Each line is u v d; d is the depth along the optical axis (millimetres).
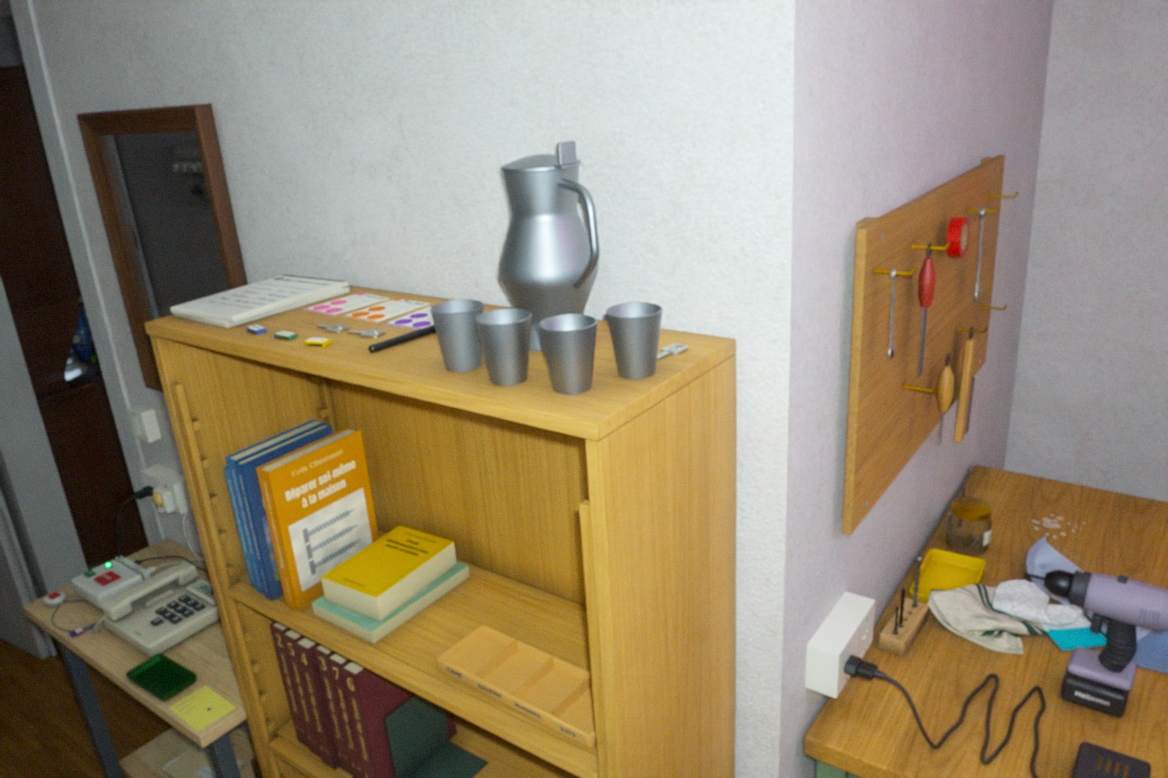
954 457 1805
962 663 1331
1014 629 1372
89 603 1857
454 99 1138
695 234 991
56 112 1783
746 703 1176
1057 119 2047
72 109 1750
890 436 1265
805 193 936
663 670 974
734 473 1045
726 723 1156
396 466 1445
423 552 1328
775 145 901
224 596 1387
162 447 1993
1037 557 1562
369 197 1296
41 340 2844
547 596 1304
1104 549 1597
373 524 1402
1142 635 1322
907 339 1259
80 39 1647
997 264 1865
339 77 1252
